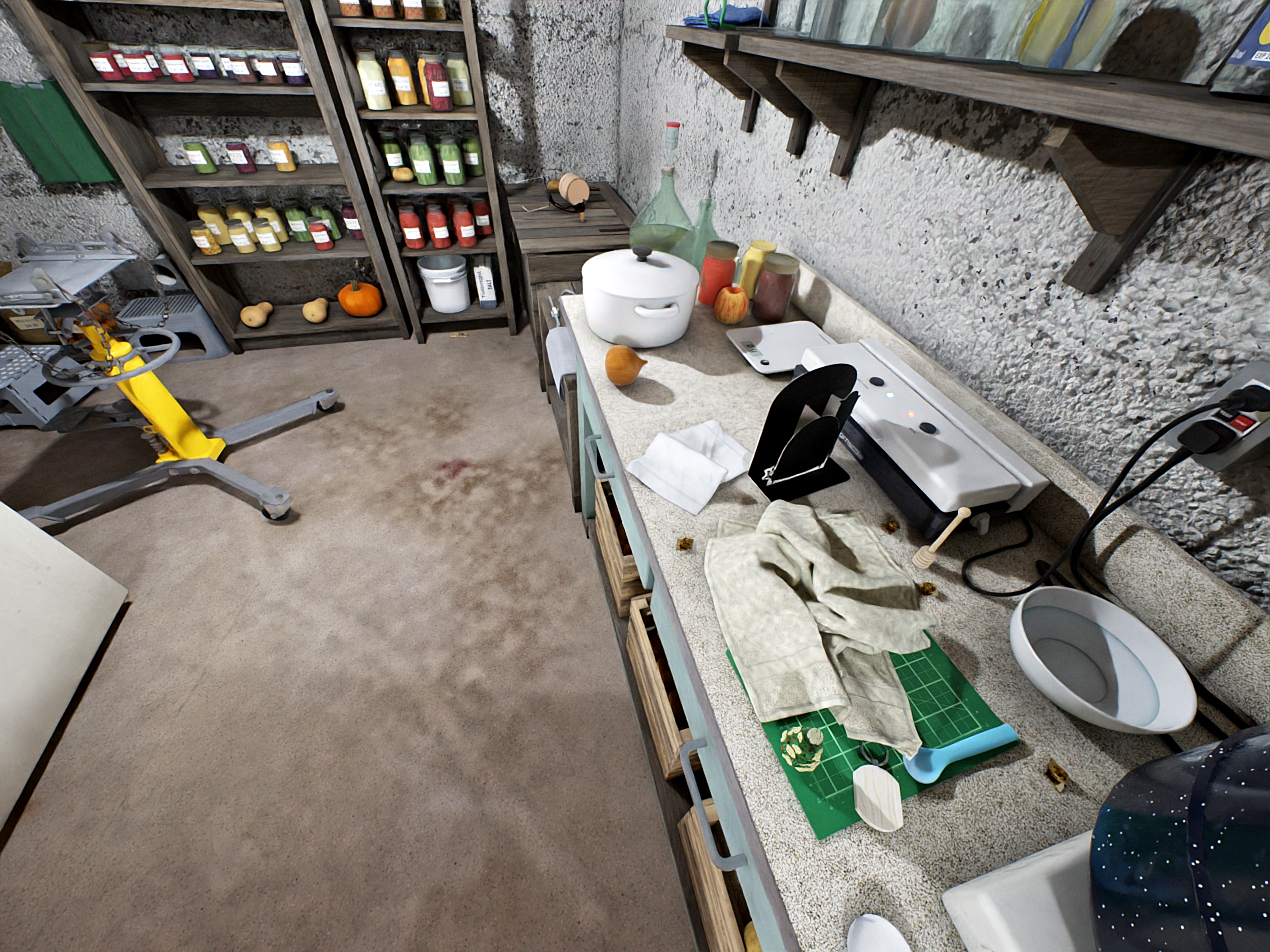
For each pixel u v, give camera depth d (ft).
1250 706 1.594
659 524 2.087
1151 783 1.045
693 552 1.988
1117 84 1.366
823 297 3.363
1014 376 2.303
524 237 6.122
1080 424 2.064
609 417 2.608
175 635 4.450
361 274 8.392
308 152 7.028
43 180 6.514
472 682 4.267
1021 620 1.578
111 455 6.065
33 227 6.821
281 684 4.182
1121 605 1.897
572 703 4.177
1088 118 1.289
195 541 5.199
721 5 4.304
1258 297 1.522
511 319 8.419
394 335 8.369
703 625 1.755
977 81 1.552
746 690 1.584
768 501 2.214
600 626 4.704
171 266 7.273
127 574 4.878
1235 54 1.176
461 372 7.742
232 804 3.559
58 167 6.254
